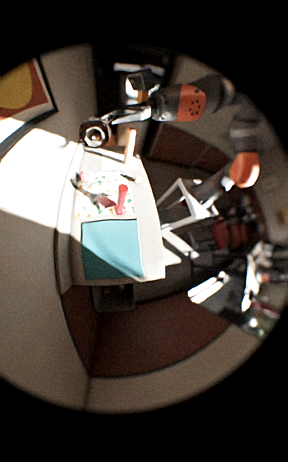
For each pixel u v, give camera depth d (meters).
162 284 1.132
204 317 0.368
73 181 0.434
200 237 1.315
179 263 1.208
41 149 0.170
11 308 0.066
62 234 0.326
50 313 0.166
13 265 0.111
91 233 0.397
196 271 1.156
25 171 0.139
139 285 1.139
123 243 0.389
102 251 0.380
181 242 1.294
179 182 0.528
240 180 0.137
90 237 0.392
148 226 0.412
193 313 0.497
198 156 1.273
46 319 0.139
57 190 0.314
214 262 1.143
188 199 0.488
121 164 0.513
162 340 0.334
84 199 0.443
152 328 0.507
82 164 0.516
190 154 1.306
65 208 0.359
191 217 0.492
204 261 1.195
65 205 0.358
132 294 0.649
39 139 0.144
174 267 1.195
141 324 0.596
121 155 0.542
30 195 0.173
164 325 0.501
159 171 1.674
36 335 0.078
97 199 0.411
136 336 0.447
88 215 0.421
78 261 0.370
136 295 1.098
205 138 0.751
